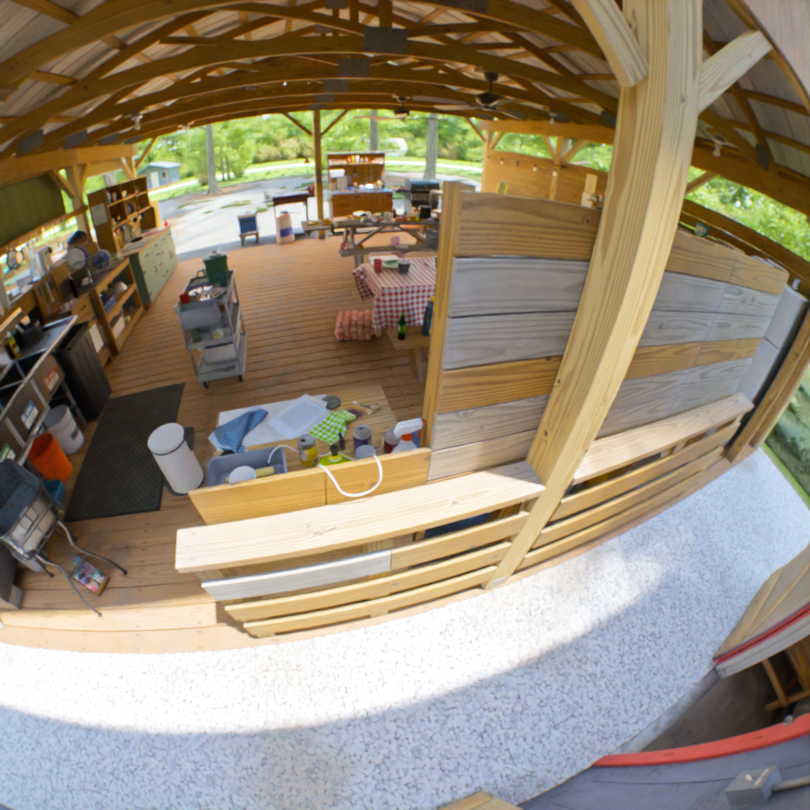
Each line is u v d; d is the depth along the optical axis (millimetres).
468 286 768
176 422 2800
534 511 1296
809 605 709
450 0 852
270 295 4667
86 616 1522
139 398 3035
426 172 13027
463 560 1415
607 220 682
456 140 46280
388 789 1059
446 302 821
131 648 1448
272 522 1080
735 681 1098
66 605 1537
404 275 3141
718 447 1845
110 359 3579
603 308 783
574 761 1064
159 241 4904
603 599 1713
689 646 1378
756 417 2086
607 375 879
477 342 880
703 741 907
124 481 2306
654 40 308
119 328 3771
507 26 1590
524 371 991
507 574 1747
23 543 1085
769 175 1522
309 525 1077
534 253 745
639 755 804
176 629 1596
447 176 20179
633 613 1618
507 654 1547
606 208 670
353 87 3318
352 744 1232
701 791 333
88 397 2673
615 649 1477
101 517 2054
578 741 1139
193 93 2201
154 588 1743
